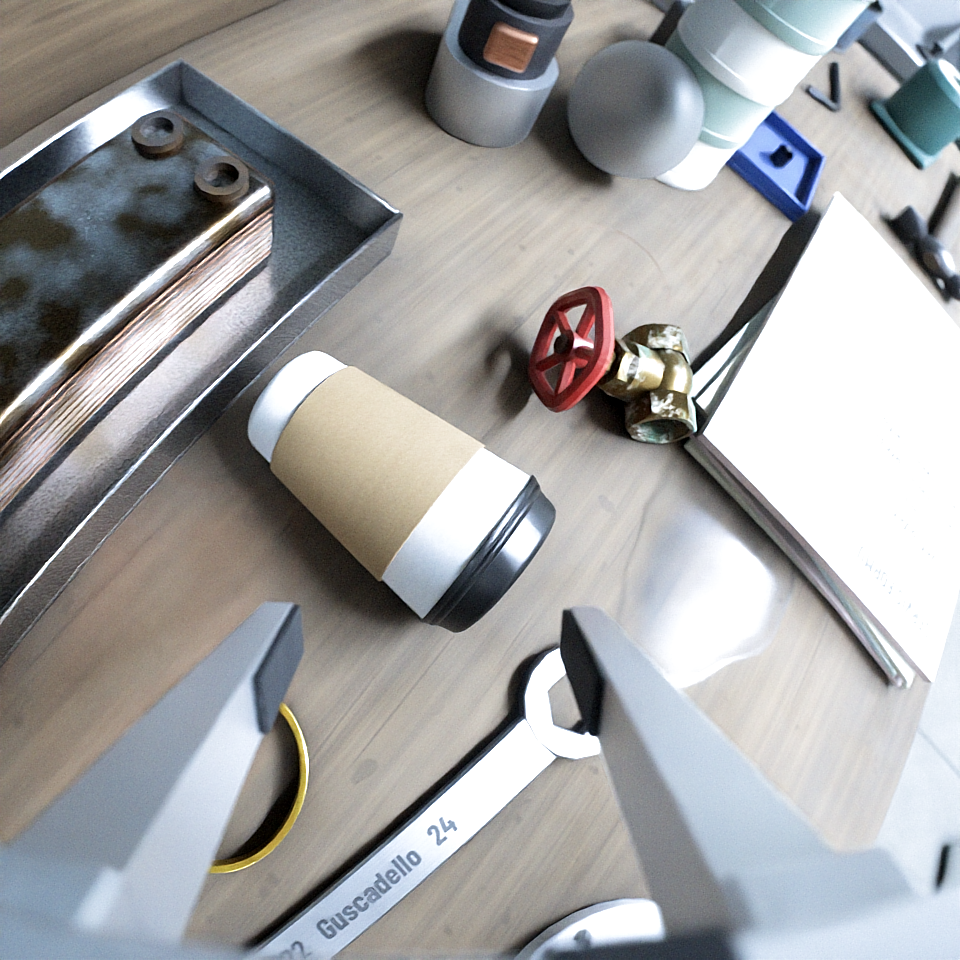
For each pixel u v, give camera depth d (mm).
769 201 408
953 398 384
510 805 234
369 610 240
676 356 283
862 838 281
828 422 324
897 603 305
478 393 282
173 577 220
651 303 334
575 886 231
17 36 201
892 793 296
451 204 310
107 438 222
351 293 277
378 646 237
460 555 193
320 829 210
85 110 261
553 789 241
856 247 394
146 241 202
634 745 86
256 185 223
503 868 225
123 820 60
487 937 215
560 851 234
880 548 311
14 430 177
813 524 298
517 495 203
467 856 223
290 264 267
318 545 241
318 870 205
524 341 298
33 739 187
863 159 493
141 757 73
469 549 193
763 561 308
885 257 406
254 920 193
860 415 337
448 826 218
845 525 306
